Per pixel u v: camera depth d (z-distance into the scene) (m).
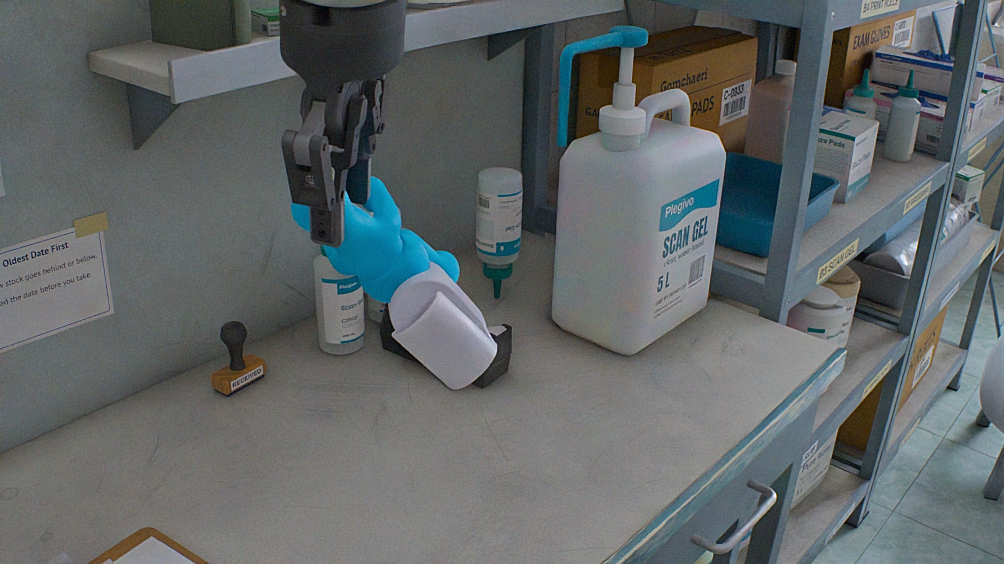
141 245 0.937
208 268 1.013
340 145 0.573
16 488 0.834
